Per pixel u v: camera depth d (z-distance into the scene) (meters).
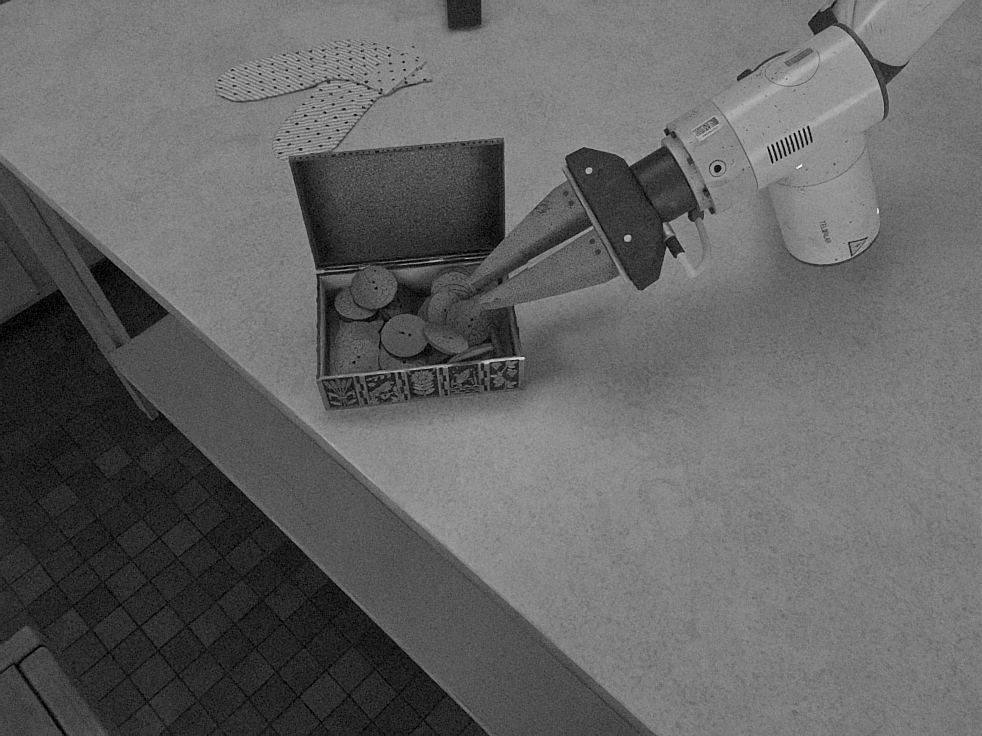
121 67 0.955
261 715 1.289
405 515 0.641
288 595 1.399
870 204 0.669
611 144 0.873
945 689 0.555
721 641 0.574
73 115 0.906
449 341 0.663
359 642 1.352
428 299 0.709
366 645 1.350
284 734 1.273
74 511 1.491
